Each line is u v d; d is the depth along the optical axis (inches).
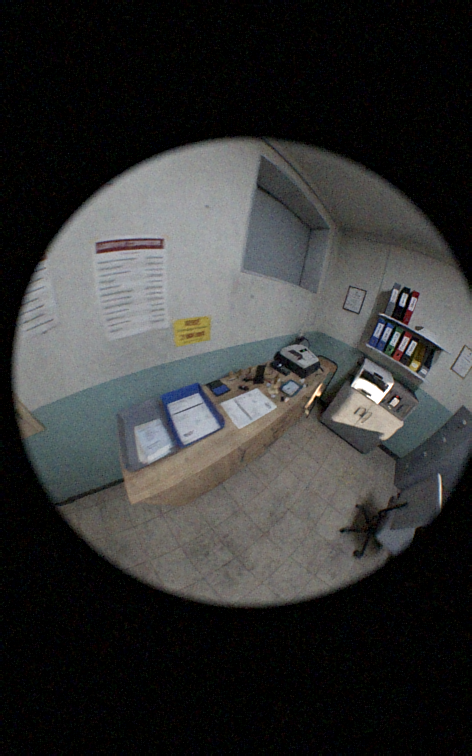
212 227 15.55
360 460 49.00
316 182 14.54
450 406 20.30
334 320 61.53
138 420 22.33
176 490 17.81
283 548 21.19
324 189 16.41
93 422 17.17
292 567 14.88
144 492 12.27
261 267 37.65
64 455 11.58
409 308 26.20
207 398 29.15
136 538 15.18
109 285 11.25
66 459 12.00
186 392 31.18
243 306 30.70
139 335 18.76
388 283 33.86
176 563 12.93
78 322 10.09
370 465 45.60
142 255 12.13
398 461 41.62
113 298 12.68
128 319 16.02
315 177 12.65
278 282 33.23
